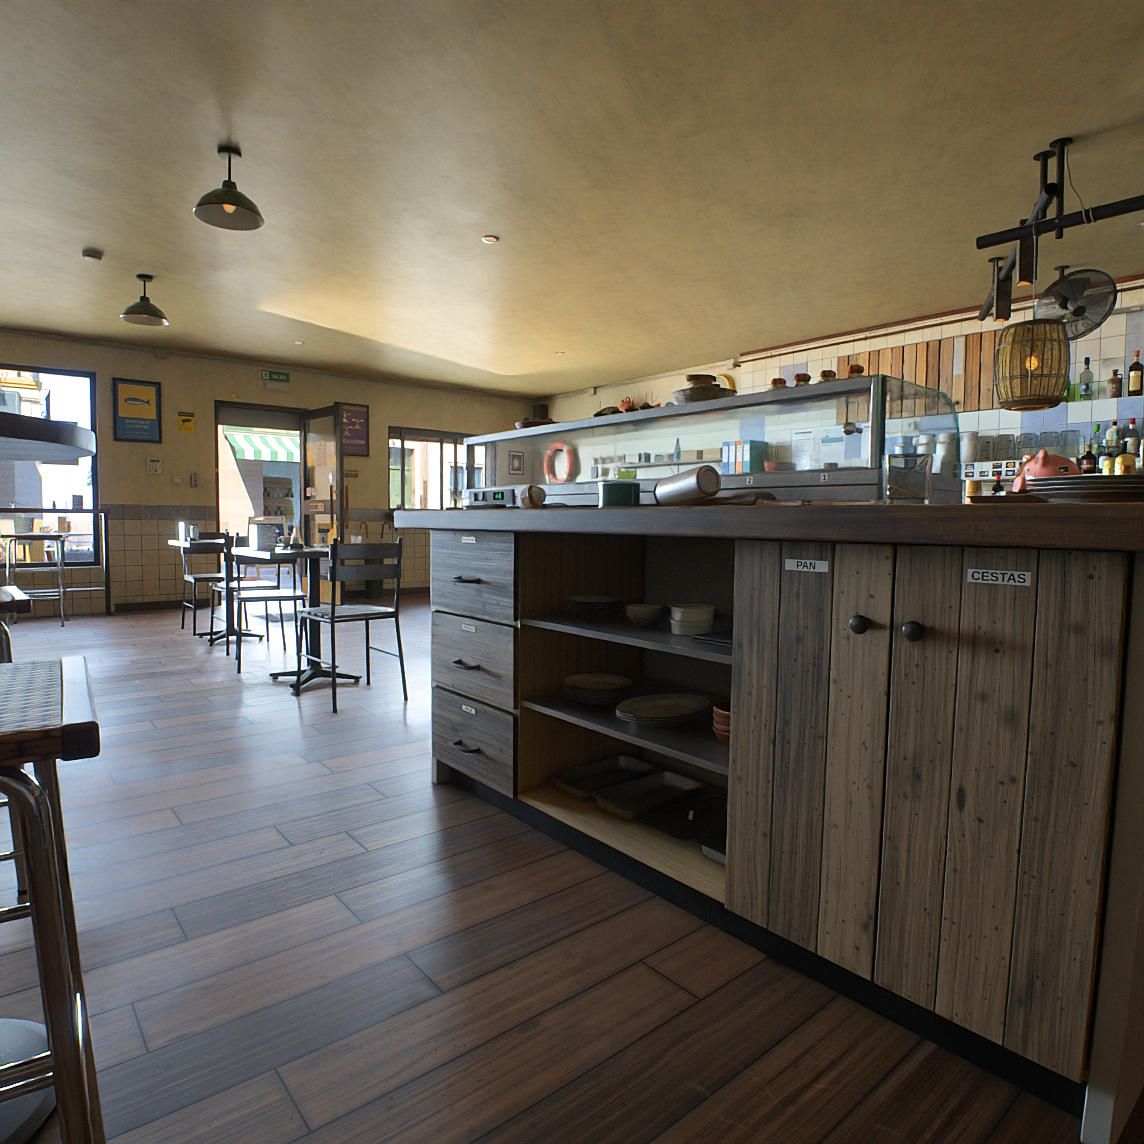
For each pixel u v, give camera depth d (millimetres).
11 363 6263
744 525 1315
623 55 2530
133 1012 1292
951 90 2682
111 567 6834
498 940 1559
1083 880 1000
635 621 1914
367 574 3501
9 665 767
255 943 1526
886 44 2429
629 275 4868
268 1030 1260
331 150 3212
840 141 3085
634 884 1812
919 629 1145
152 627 5954
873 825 1246
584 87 2728
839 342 6213
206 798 2325
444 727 2396
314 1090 1125
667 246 4340
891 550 1206
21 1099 1050
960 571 1121
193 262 4632
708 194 3631
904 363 5816
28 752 528
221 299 5432
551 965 1471
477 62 2577
